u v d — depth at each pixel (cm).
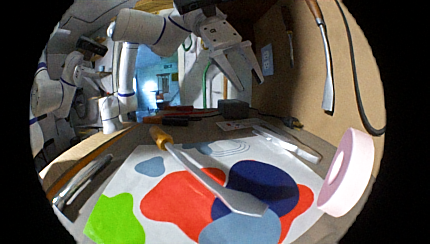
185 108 42.1
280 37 21.4
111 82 111.6
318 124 14.9
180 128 24.3
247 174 10.0
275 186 7.7
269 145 15.2
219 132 21.5
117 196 6.1
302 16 10.1
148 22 17.1
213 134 20.6
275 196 6.6
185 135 20.5
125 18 12.0
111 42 92.1
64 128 88.9
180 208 6.5
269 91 33.7
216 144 16.8
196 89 126.6
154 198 7.1
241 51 18.5
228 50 19.4
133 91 72.5
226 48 18.5
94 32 74.0
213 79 124.5
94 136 54.2
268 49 28.7
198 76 122.3
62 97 11.1
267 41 28.3
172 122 25.0
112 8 49.7
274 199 6.4
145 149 15.0
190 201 7.2
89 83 12.6
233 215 5.8
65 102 13.5
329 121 11.9
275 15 18.8
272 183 8.2
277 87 29.0
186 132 21.9
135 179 8.8
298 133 18.2
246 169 10.8
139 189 7.7
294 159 10.8
